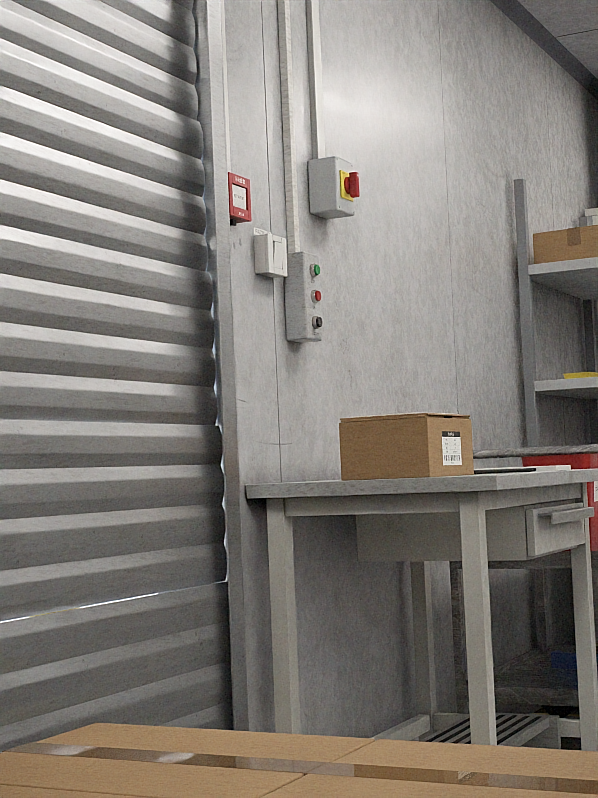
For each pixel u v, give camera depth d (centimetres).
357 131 342.9
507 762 125.5
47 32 221.9
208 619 249.6
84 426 220.4
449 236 400.4
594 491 353.8
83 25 231.8
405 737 327.8
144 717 228.1
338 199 311.5
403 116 372.6
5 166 208.5
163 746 139.9
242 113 287.6
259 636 279.4
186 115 261.6
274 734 143.8
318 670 303.0
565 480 294.9
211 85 259.1
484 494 262.2
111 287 231.4
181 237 254.6
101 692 218.1
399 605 347.5
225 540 259.5
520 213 453.6
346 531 321.3
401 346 360.3
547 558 350.1
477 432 411.3
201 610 247.0
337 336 323.9
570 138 535.4
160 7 254.6
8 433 202.2
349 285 332.2
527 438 449.9
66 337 218.7
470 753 130.1
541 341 480.1
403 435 266.7
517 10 472.9
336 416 320.4
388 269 355.6
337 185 311.6
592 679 323.9
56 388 215.0
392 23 369.7
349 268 332.9
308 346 309.2
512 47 471.4
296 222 303.3
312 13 319.2
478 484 254.1
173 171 253.3
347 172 317.2
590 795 111.7
